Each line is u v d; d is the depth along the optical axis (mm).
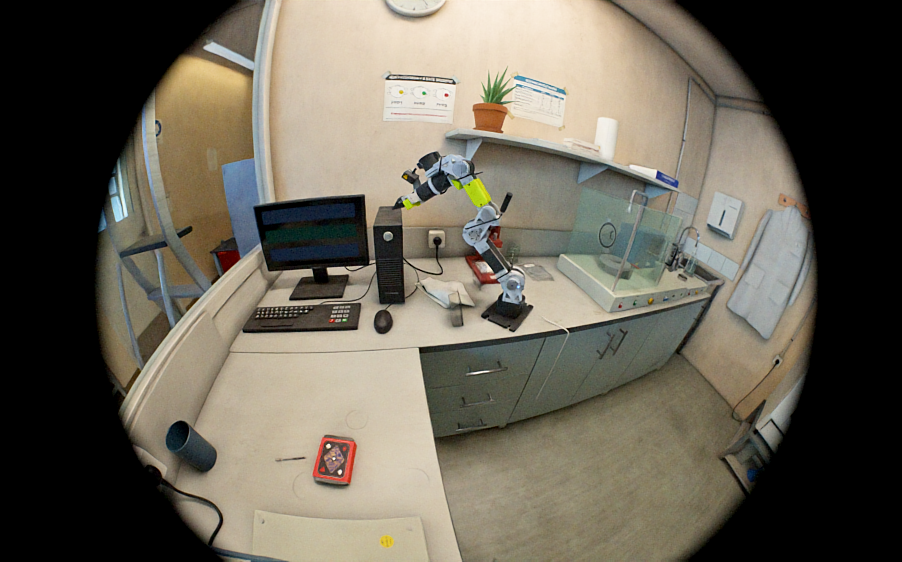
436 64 733
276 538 177
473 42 697
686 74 807
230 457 283
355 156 873
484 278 1002
